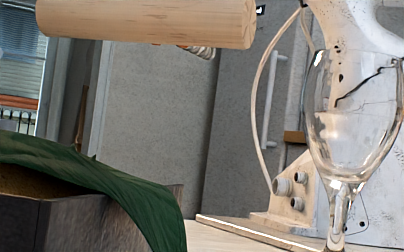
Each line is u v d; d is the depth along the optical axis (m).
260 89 2.761
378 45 0.841
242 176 2.794
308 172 0.874
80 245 0.364
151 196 0.483
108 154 3.071
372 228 0.822
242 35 0.290
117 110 3.083
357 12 0.852
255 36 2.844
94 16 0.307
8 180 0.396
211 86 3.273
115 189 0.421
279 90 2.644
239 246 0.744
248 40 0.299
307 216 0.861
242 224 0.886
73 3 0.310
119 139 3.090
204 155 3.267
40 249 0.315
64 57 7.783
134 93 3.114
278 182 0.906
